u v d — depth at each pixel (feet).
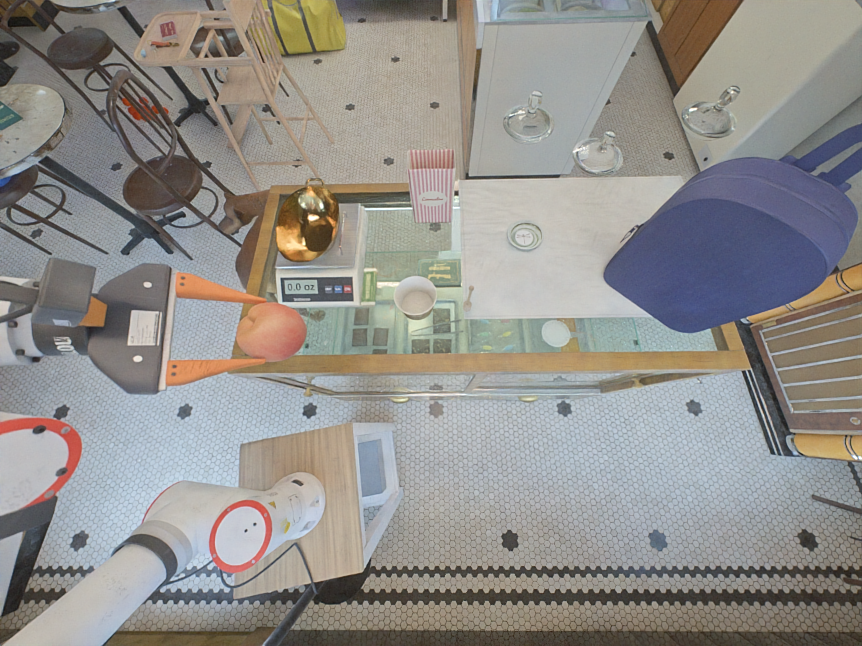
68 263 0.700
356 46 8.426
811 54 4.539
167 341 0.989
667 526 4.398
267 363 2.113
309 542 2.259
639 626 4.017
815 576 4.166
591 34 4.017
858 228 4.980
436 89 7.750
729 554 4.269
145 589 1.453
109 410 5.115
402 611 4.117
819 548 4.274
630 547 4.319
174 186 4.839
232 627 4.091
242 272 3.929
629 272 2.022
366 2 9.160
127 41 8.701
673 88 7.510
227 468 4.772
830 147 1.256
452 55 8.212
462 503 4.546
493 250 2.395
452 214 2.417
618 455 4.733
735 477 4.599
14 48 8.609
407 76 7.946
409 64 8.114
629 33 4.009
